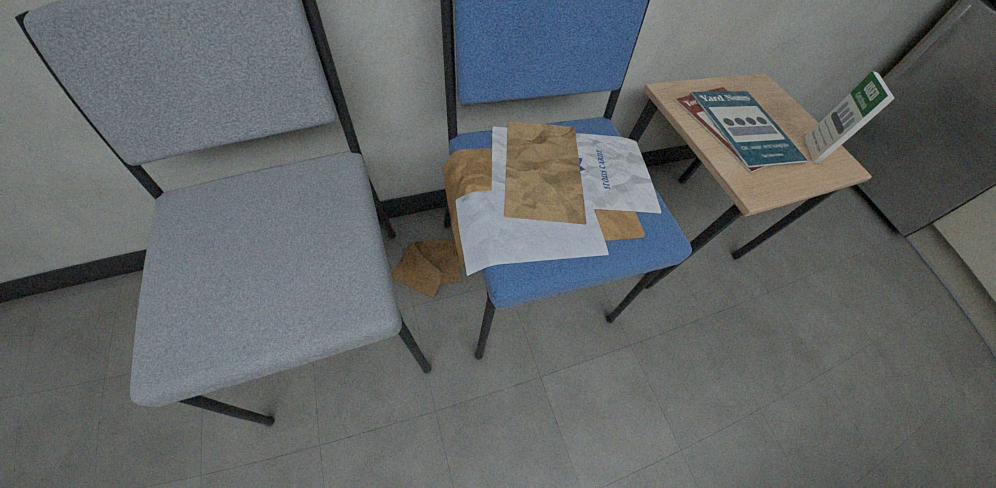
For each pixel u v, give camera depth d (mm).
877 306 1154
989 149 969
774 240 1277
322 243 582
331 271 556
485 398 899
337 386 879
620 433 878
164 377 442
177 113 495
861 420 928
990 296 1077
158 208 587
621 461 842
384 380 899
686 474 834
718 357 1010
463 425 859
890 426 920
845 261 1255
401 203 1125
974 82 969
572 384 937
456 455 821
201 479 728
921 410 949
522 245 612
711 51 964
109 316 899
